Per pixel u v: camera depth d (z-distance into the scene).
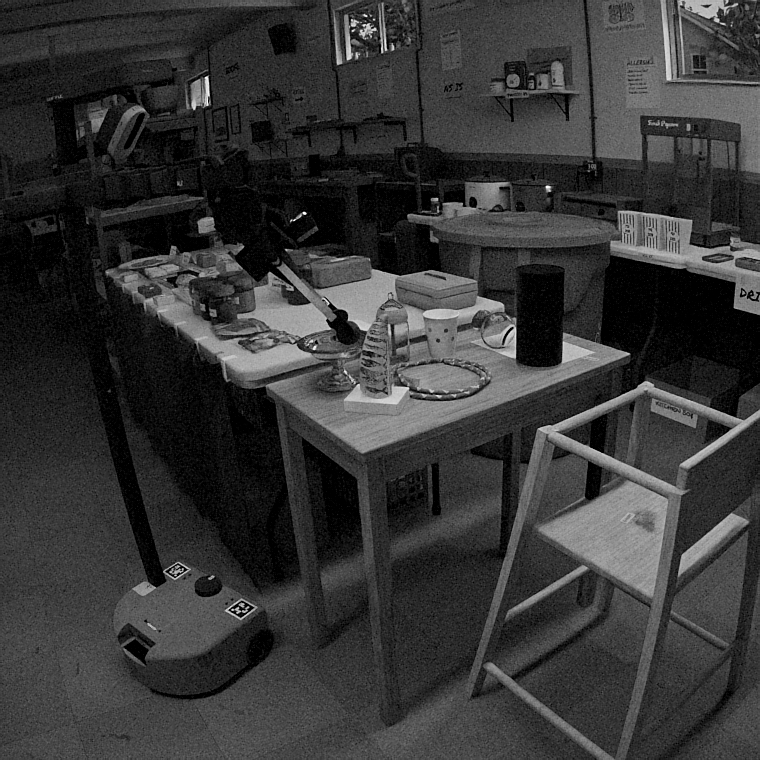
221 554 1.960
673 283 3.089
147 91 2.819
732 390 2.264
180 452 2.113
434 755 1.212
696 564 0.990
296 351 1.433
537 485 1.117
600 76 3.059
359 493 1.086
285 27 5.543
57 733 1.245
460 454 2.485
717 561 1.699
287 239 0.982
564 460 2.373
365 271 2.050
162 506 2.243
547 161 3.587
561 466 2.333
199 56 7.956
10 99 8.006
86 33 5.353
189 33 6.452
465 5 3.702
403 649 1.535
